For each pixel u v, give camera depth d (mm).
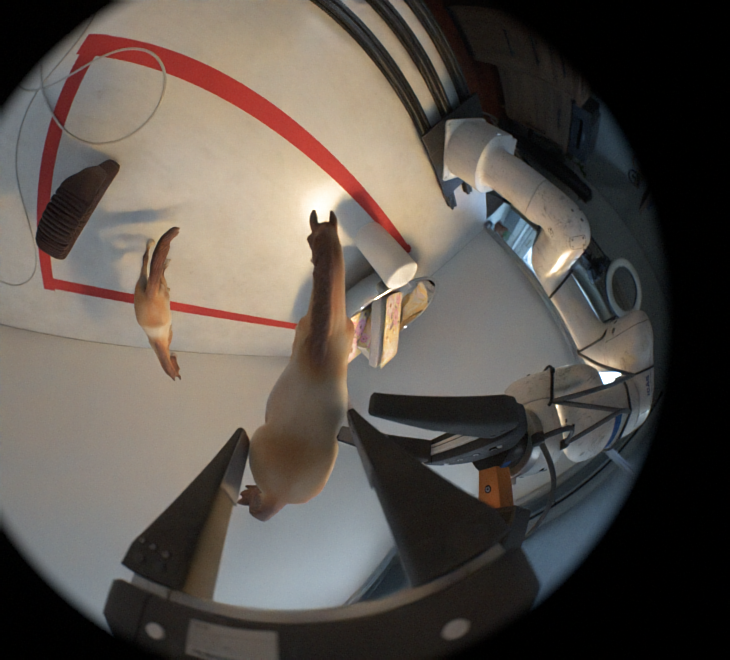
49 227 64
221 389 532
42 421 150
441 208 403
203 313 429
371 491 607
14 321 149
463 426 89
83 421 232
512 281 463
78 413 231
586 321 128
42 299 185
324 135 217
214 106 143
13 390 111
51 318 223
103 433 254
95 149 106
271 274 414
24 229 91
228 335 536
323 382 111
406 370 705
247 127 180
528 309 417
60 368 239
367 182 303
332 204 324
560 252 137
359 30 74
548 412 105
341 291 115
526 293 424
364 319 566
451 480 484
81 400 251
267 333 600
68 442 180
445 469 514
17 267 110
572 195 478
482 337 528
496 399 88
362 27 69
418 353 683
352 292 482
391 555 400
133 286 294
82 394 259
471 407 92
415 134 233
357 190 312
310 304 121
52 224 65
